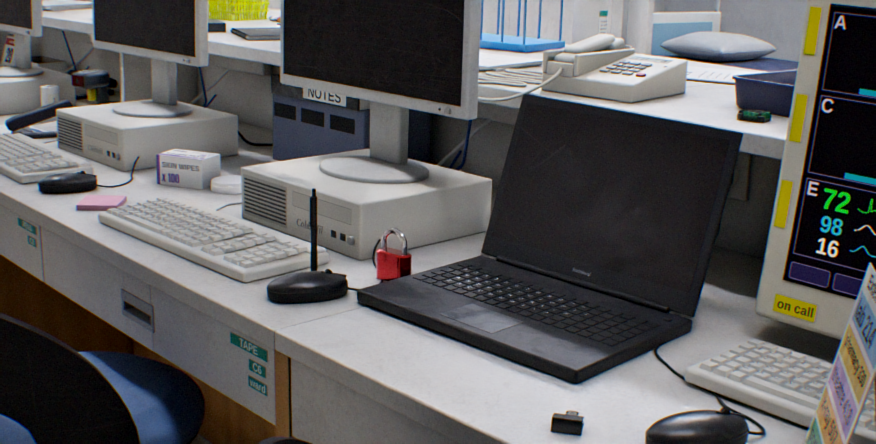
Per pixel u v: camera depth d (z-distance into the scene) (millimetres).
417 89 1701
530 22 4358
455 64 1630
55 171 2115
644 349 1312
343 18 1805
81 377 1406
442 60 1649
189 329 1547
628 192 1478
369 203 1640
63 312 2808
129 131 2191
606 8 2277
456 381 1218
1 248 2092
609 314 1392
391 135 1834
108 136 2228
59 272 1880
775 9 7547
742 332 1397
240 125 2773
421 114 2213
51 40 3655
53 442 1432
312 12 1864
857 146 1252
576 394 1192
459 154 2208
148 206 1834
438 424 1146
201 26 2167
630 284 1455
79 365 1398
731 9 7816
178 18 2213
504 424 1112
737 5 7773
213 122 2332
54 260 1889
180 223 1732
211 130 2333
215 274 1565
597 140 1524
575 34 2293
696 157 1416
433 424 1152
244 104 2799
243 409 2584
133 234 1734
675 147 1439
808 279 1304
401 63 1718
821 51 1284
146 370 1716
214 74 2886
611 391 1202
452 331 1341
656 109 1597
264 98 2726
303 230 1747
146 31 2318
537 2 4313
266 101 2722
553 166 1567
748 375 1193
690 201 1413
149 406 1585
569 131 1558
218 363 1500
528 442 1073
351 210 1647
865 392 884
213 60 2879
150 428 1547
